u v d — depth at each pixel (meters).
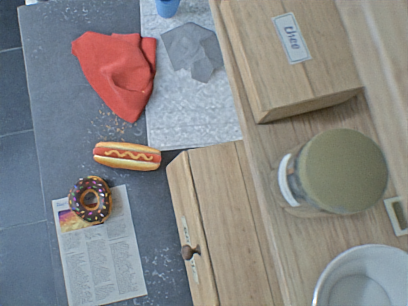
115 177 0.991
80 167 0.997
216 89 1.033
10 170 1.911
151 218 0.970
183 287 0.937
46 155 1.004
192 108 1.023
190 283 0.908
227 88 1.034
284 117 0.554
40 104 1.032
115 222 0.968
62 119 1.023
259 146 0.549
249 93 0.551
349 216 0.529
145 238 0.960
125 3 1.090
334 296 0.502
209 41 1.029
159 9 1.032
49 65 1.054
